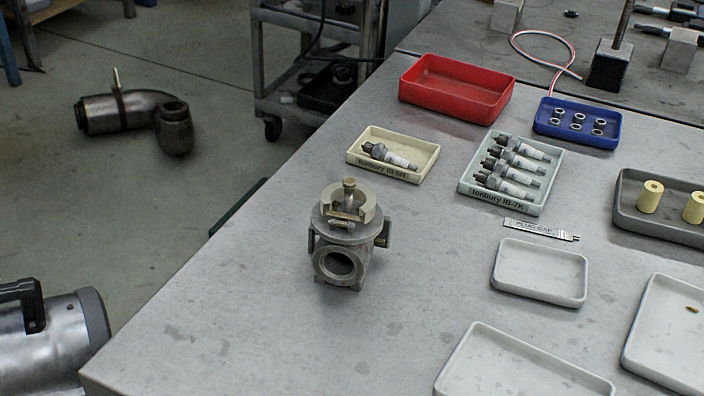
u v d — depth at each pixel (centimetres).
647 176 79.5
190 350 58.4
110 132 241.4
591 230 73.8
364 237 60.8
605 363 59.4
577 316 63.7
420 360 58.7
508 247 70.3
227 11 334.4
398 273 67.1
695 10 120.4
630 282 67.6
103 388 55.6
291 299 63.6
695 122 93.3
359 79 160.8
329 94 239.7
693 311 64.5
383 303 63.8
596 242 72.2
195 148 239.5
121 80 275.2
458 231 72.6
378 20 149.4
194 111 259.1
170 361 57.4
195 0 343.1
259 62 220.1
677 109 95.9
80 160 230.6
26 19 266.5
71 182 220.8
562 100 92.8
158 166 230.0
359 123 88.8
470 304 64.2
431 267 68.0
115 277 188.1
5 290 125.3
